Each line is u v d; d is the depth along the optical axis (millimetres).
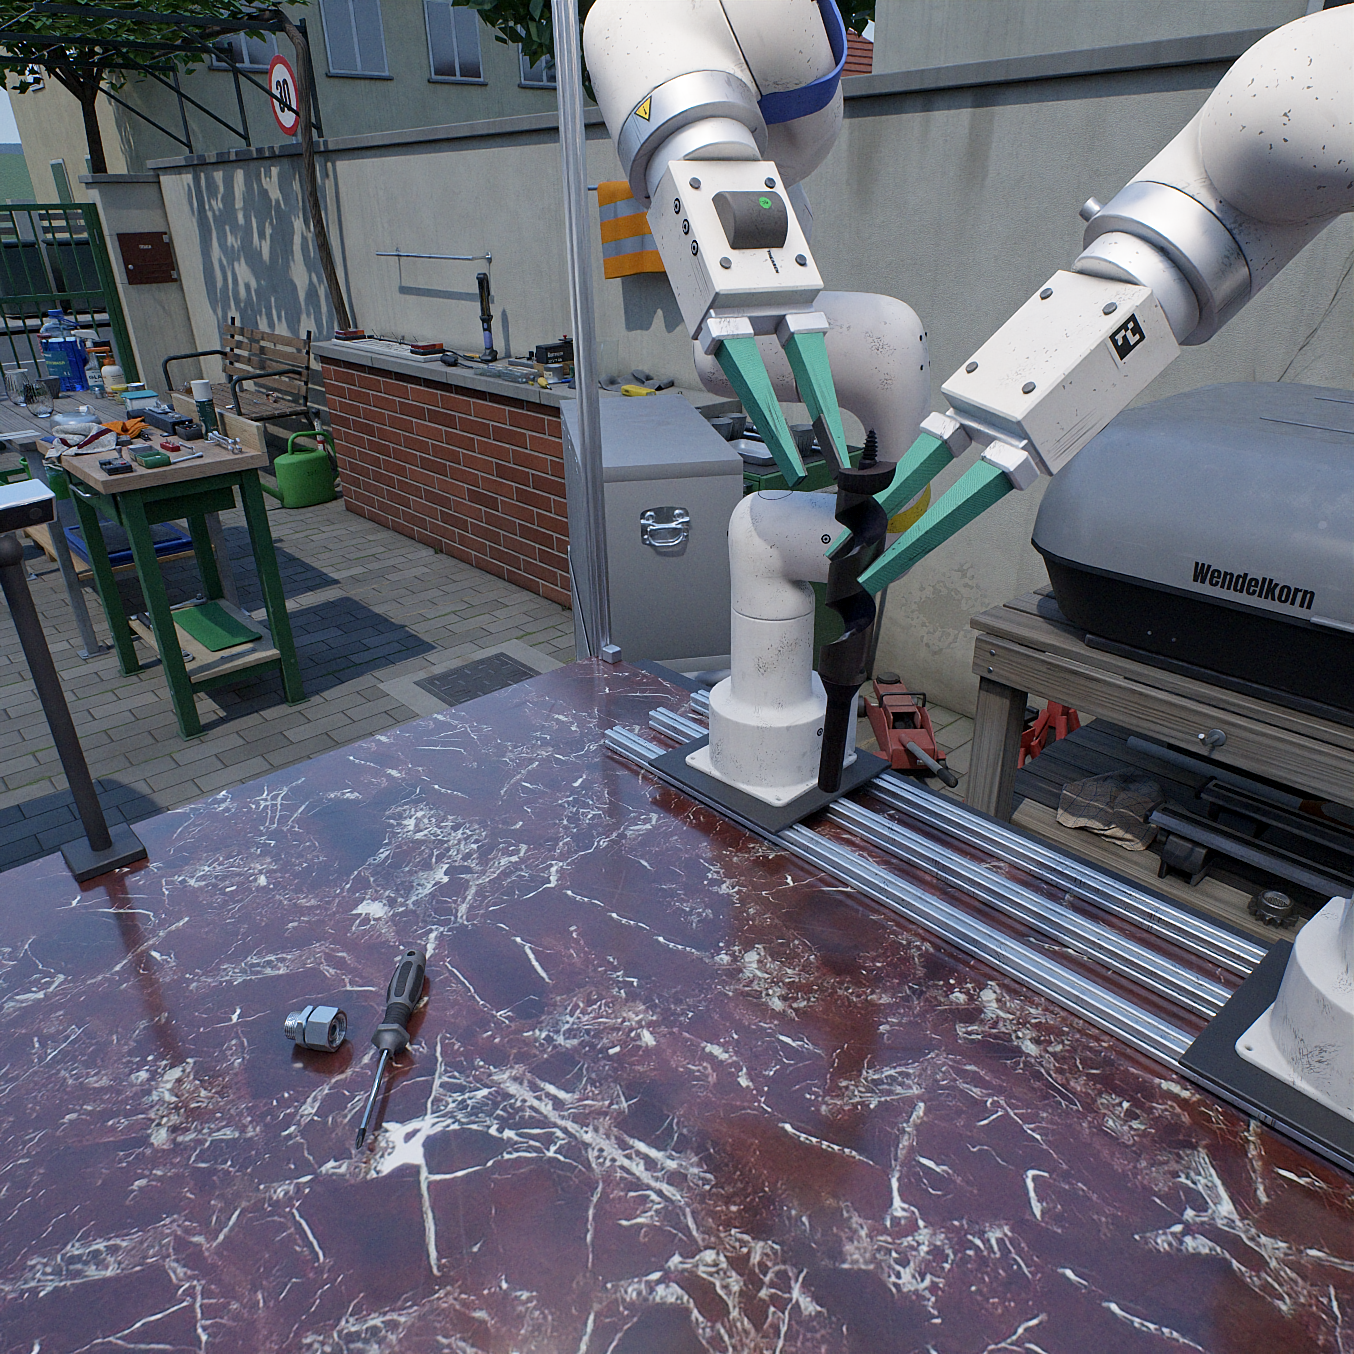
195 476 2819
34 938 844
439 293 4619
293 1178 632
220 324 6809
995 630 1872
